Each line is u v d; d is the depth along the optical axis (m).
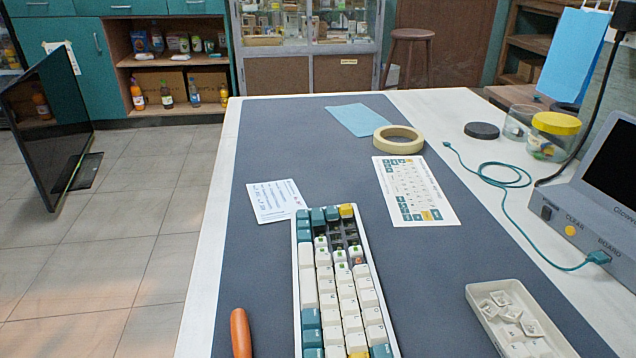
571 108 0.891
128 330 1.245
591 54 0.867
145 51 2.695
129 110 2.630
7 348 1.187
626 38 0.534
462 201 0.563
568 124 0.646
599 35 0.846
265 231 0.500
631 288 0.415
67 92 2.144
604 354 0.348
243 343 0.337
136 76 2.660
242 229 0.503
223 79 2.758
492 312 0.383
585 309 0.396
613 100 0.612
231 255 0.460
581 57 0.895
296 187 0.593
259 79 2.694
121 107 2.546
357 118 0.841
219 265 0.449
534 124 0.674
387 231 0.501
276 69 2.677
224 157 0.687
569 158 0.637
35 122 1.691
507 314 0.380
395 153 0.695
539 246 0.481
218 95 2.816
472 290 0.403
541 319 0.371
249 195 0.569
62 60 2.148
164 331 1.243
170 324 1.266
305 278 0.390
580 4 2.572
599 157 0.503
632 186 0.462
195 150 2.388
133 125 2.682
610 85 0.615
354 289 0.373
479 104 0.939
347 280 0.385
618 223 0.464
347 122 0.821
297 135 0.765
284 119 0.839
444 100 0.963
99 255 1.554
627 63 0.583
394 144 0.689
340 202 0.559
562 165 0.640
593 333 0.367
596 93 0.643
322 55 2.695
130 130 2.652
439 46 3.300
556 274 0.439
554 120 0.662
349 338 0.327
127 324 1.266
